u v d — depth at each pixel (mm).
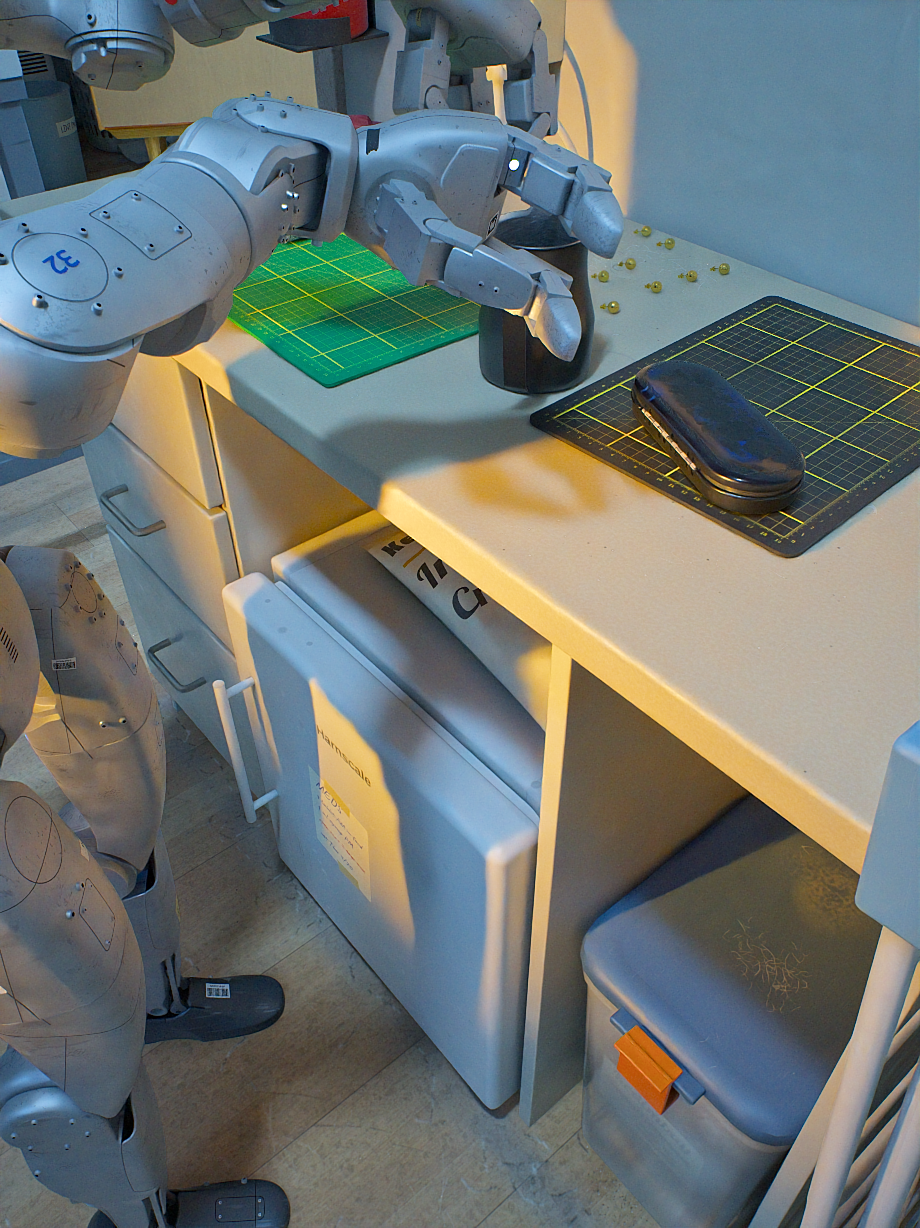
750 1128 754
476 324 814
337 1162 1088
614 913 883
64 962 614
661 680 514
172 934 1052
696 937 866
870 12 746
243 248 426
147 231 374
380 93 1232
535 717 850
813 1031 802
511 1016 959
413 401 729
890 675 513
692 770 864
